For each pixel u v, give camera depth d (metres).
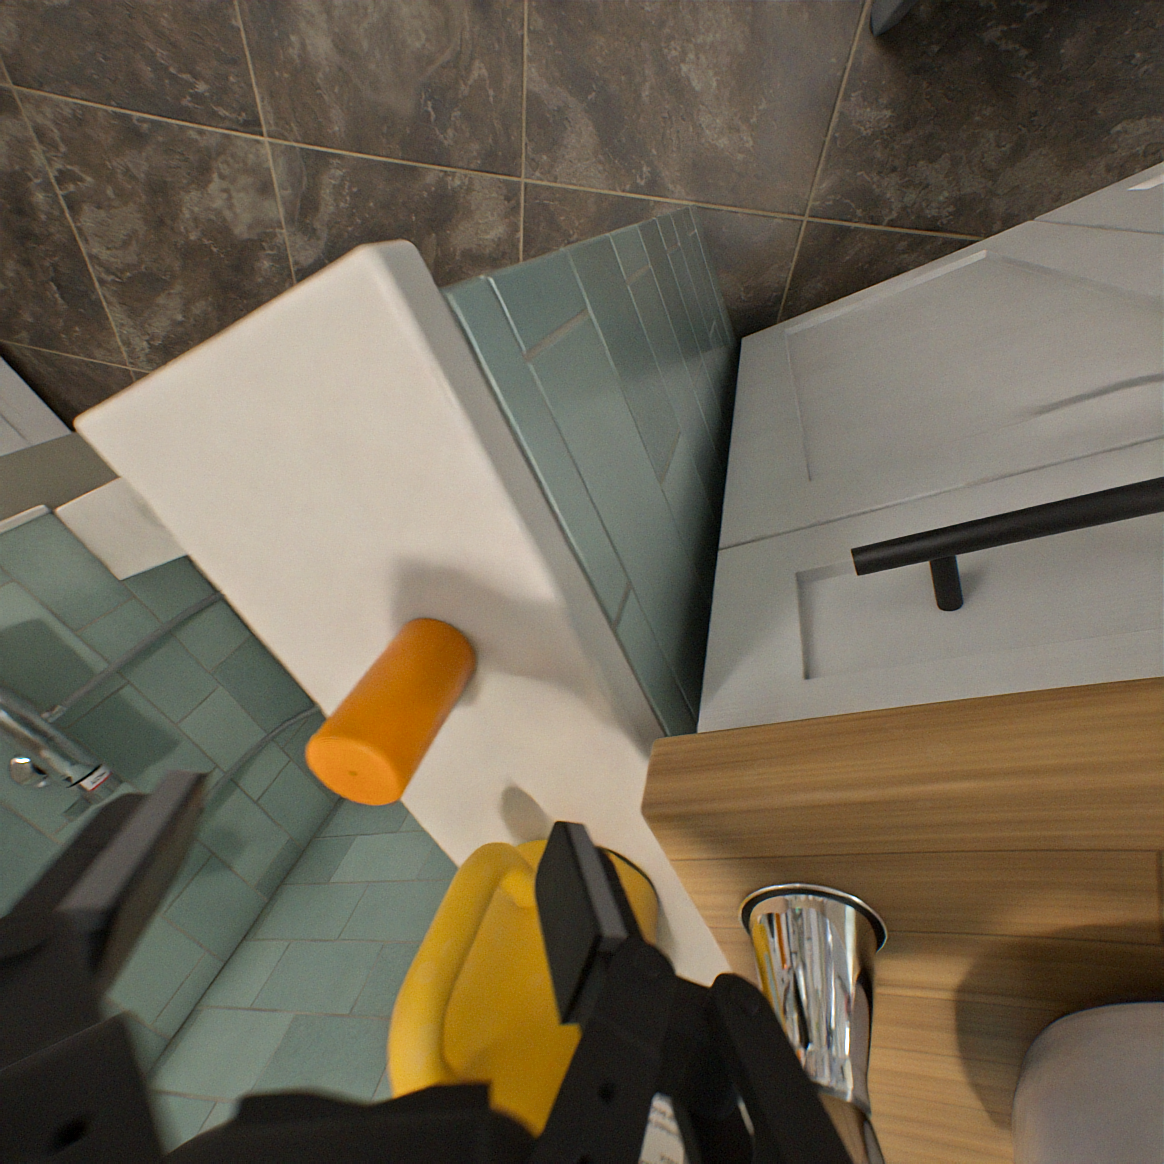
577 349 0.261
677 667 0.288
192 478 0.199
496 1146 0.075
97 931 0.088
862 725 0.174
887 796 0.154
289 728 1.156
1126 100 0.702
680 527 0.353
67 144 0.996
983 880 0.163
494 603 0.200
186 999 0.915
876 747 0.166
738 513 0.379
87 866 0.097
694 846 0.185
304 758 1.170
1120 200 0.600
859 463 0.385
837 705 0.216
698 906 0.204
